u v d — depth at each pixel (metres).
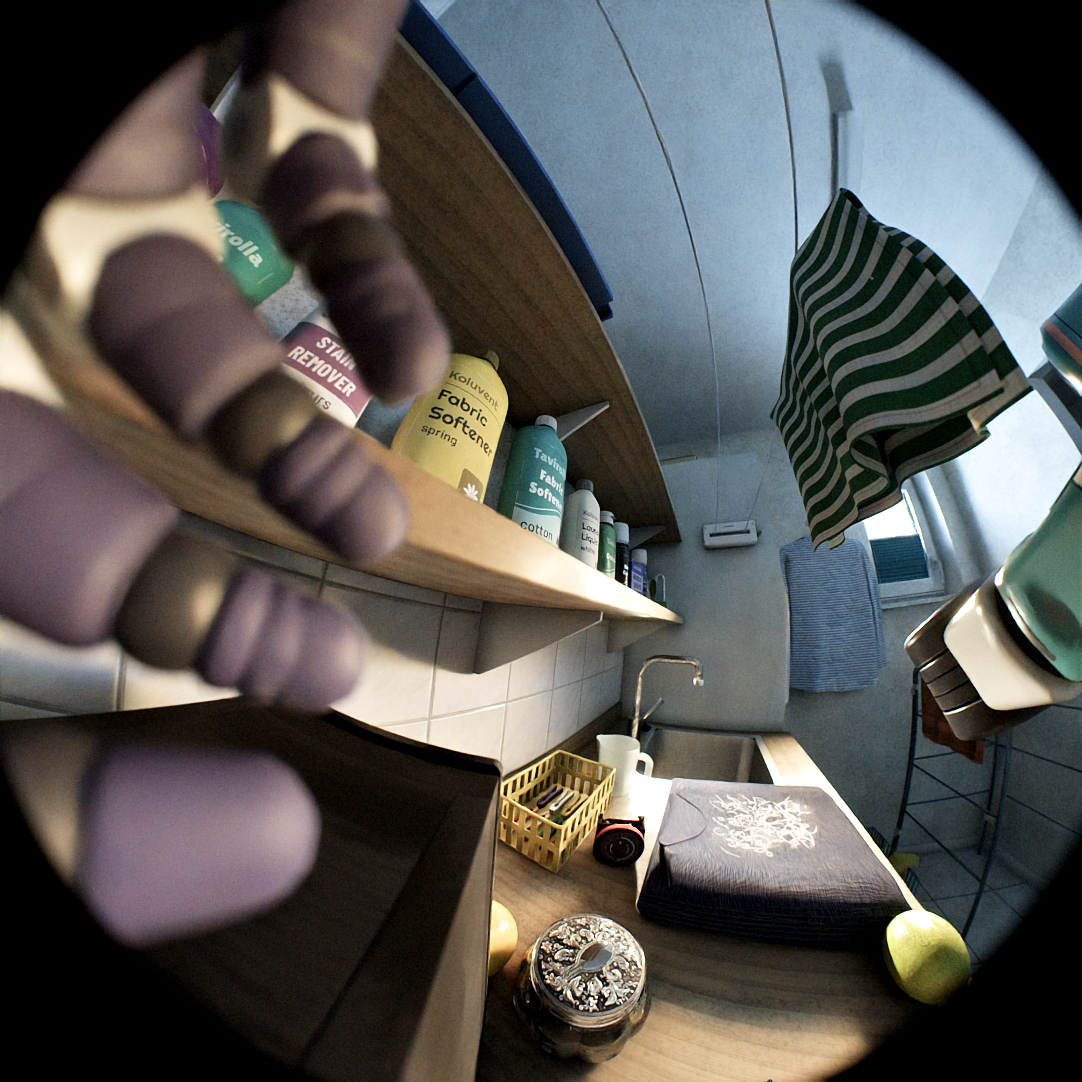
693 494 0.987
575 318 0.252
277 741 0.054
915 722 0.374
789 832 0.142
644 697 0.812
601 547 0.478
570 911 0.118
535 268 0.196
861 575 0.736
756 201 0.334
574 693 0.566
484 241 0.166
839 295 0.090
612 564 0.488
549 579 0.115
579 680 0.593
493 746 0.329
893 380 0.068
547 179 0.118
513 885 0.150
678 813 0.243
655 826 0.260
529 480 0.274
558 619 0.289
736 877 0.109
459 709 0.293
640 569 0.666
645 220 0.503
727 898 0.089
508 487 0.270
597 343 0.282
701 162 0.283
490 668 0.313
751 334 0.805
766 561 0.754
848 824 0.112
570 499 0.415
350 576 0.208
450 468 0.178
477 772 0.093
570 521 0.400
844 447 0.149
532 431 0.296
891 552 0.776
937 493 0.594
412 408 0.175
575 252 0.189
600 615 0.265
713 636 0.772
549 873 0.173
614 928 0.075
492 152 0.086
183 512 0.083
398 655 0.239
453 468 0.180
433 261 0.181
